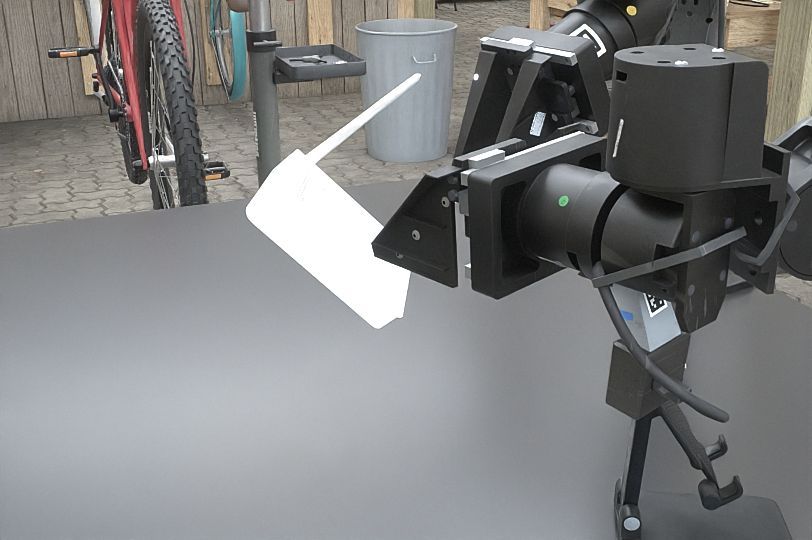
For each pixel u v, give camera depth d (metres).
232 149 4.734
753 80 0.465
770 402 0.883
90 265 1.218
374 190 1.493
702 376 0.930
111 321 1.063
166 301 1.112
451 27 4.505
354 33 5.801
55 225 1.361
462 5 9.803
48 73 5.313
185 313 1.080
